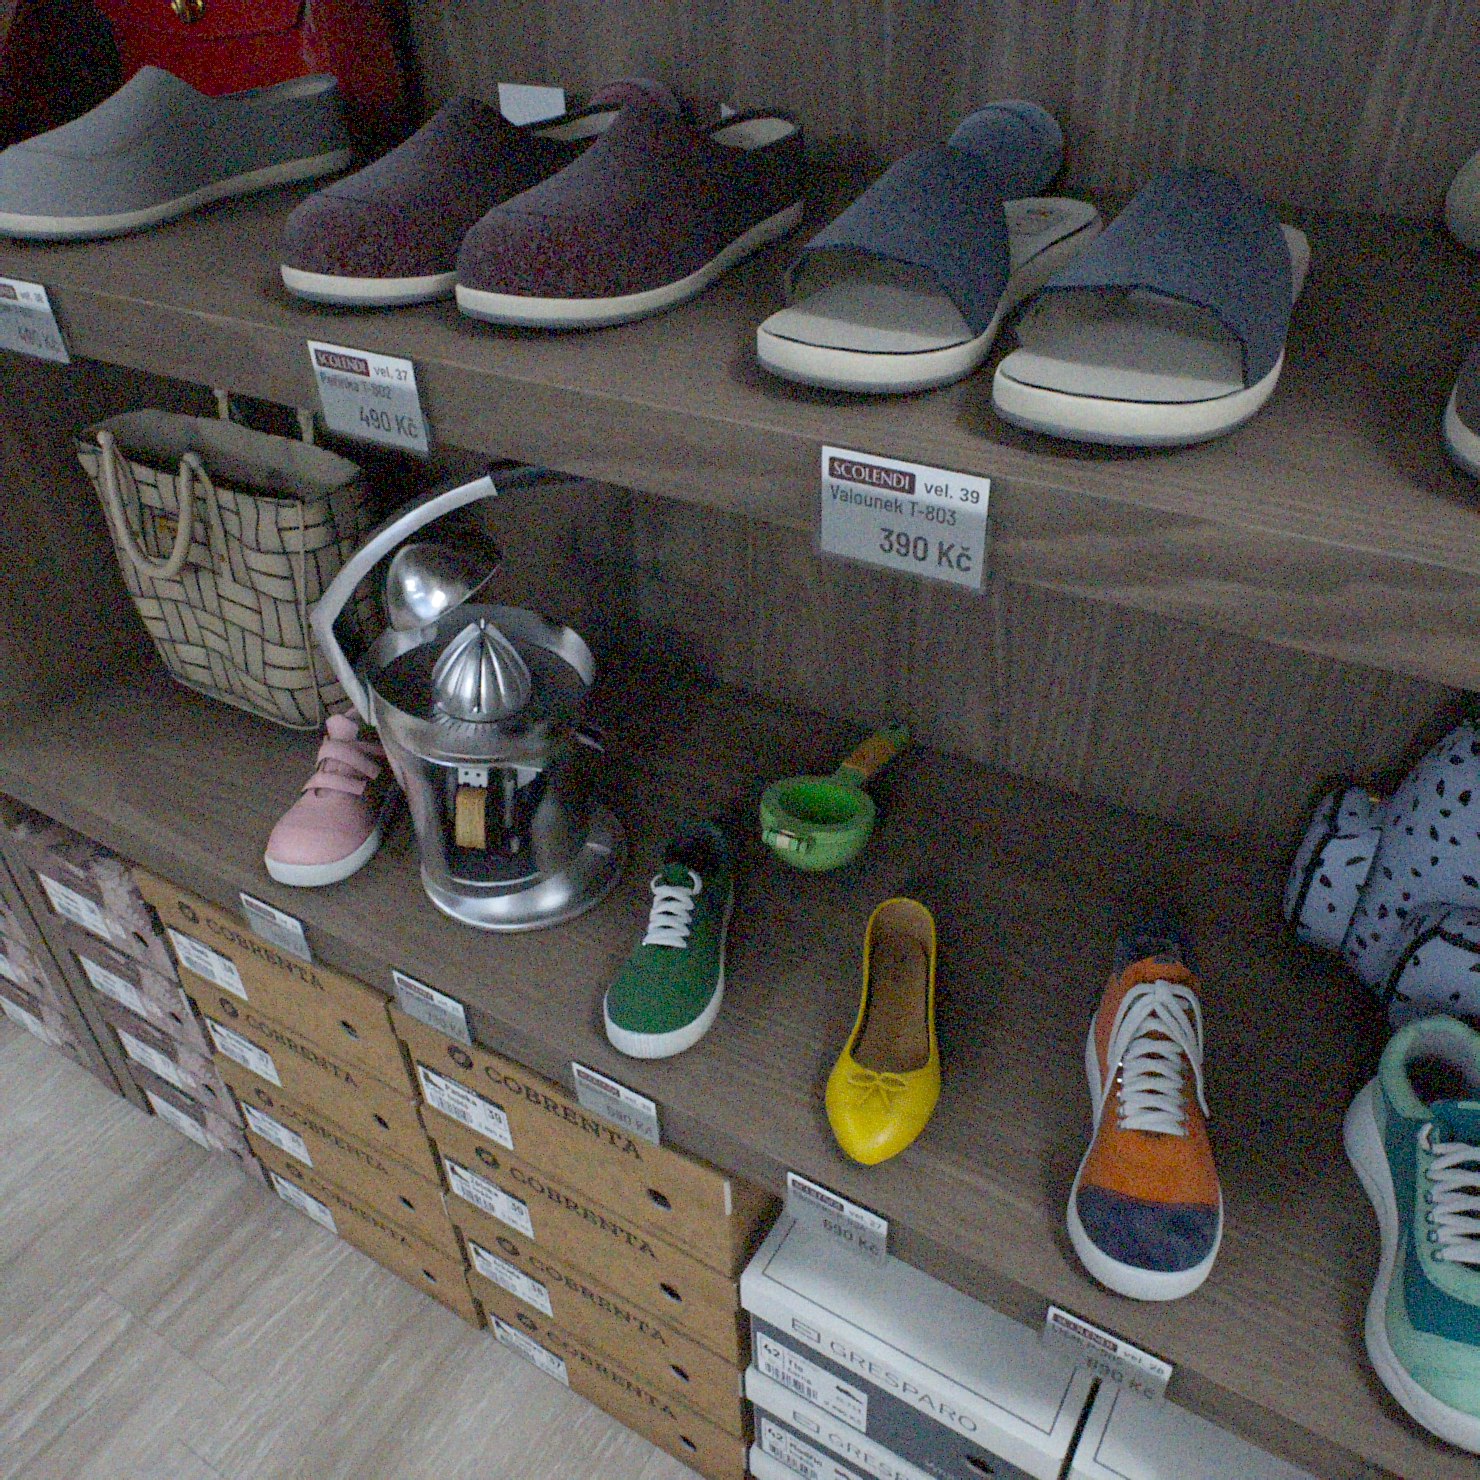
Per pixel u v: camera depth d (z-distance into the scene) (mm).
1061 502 415
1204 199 453
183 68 965
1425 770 748
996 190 511
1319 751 874
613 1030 789
